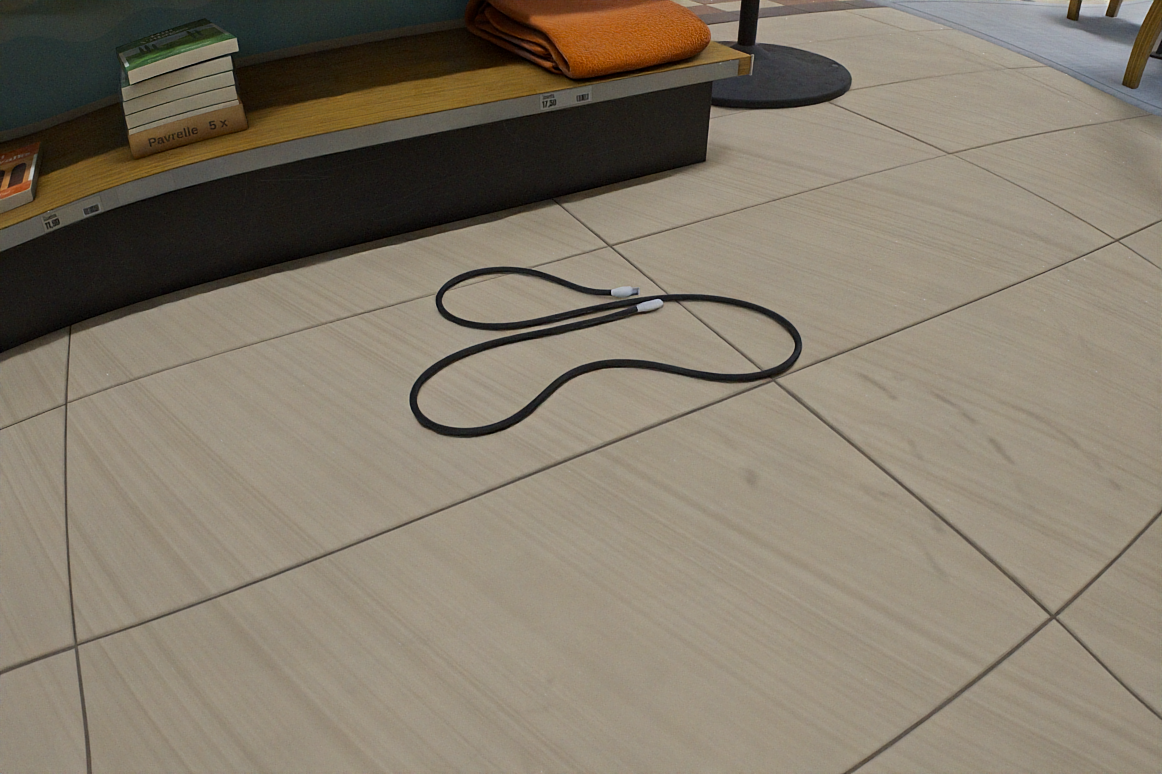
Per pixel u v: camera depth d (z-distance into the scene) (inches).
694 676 18.36
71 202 26.92
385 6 42.08
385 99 34.19
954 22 75.65
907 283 32.90
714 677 18.33
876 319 30.67
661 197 40.22
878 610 19.78
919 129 48.35
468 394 27.06
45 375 28.27
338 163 33.57
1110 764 15.55
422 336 30.02
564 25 36.01
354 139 31.70
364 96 34.62
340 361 28.73
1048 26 81.84
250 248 33.71
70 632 18.81
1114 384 27.16
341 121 31.93
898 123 49.18
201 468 24.16
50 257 28.95
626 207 39.29
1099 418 25.62
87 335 30.46
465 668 18.57
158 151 29.98
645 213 38.70
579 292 32.60
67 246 29.19
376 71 37.89
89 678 17.70
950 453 24.40
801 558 21.18
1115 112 55.83
